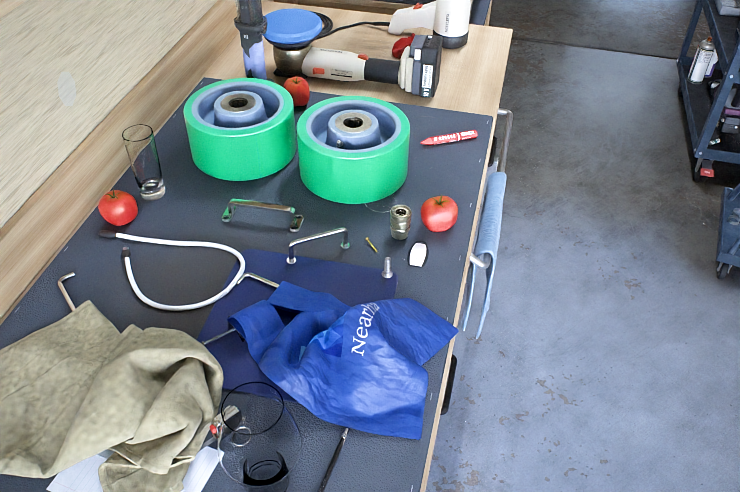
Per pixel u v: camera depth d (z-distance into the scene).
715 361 2.032
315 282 1.079
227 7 1.646
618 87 3.200
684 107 3.079
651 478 1.755
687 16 3.787
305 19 1.510
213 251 1.134
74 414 0.885
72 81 1.140
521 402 1.924
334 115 1.234
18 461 0.821
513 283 2.262
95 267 1.104
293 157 1.328
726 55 2.480
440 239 1.161
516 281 2.269
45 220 1.103
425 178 1.284
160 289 1.068
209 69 1.601
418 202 1.232
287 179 1.277
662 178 2.689
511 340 2.087
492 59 1.650
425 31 1.755
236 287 1.070
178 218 1.194
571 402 1.925
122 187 1.256
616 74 3.290
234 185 1.263
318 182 1.208
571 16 3.757
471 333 2.105
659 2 3.918
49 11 1.052
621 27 3.667
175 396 0.856
